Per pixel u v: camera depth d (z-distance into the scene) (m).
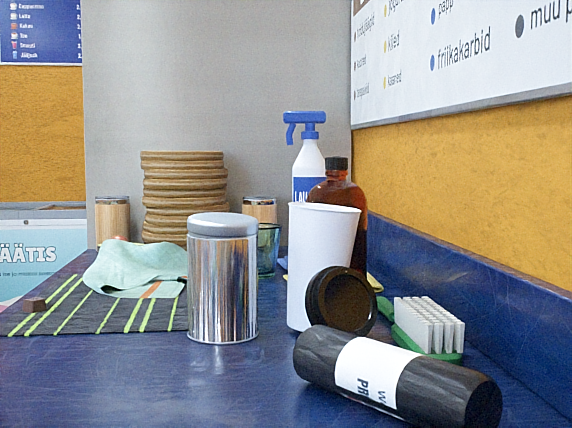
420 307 0.760
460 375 0.515
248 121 1.580
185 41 1.552
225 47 1.561
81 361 0.728
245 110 1.577
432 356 0.682
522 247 0.712
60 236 3.458
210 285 0.782
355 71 1.516
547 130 0.655
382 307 0.910
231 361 0.726
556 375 0.585
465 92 0.833
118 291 1.073
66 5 3.979
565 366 0.569
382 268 1.219
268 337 0.818
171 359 0.733
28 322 0.886
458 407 0.497
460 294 0.819
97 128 1.549
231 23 1.558
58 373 0.689
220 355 0.747
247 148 1.585
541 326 0.611
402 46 1.121
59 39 3.991
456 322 0.695
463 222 0.886
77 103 4.043
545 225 0.661
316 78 1.587
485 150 0.810
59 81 4.023
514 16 0.693
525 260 0.706
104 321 0.890
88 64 1.536
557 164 0.636
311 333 0.643
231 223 0.778
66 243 3.464
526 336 0.642
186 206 1.363
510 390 0.636
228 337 0.789
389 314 0.874
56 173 4.064
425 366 0.539
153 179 1.376
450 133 0.933
